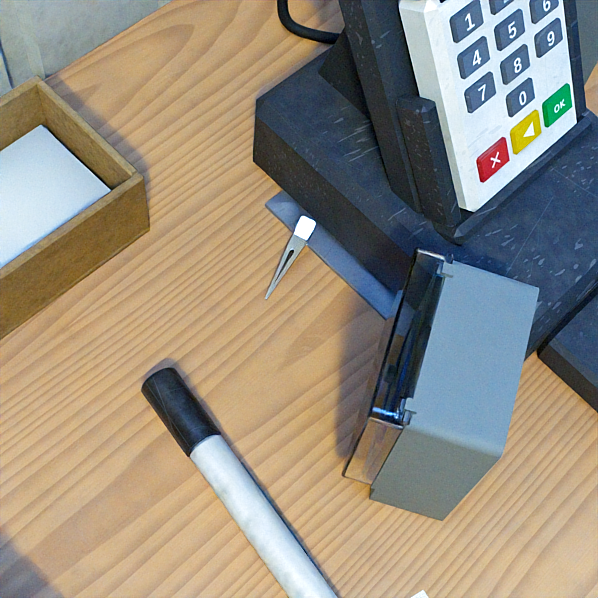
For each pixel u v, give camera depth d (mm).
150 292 442
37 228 418
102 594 389
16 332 423
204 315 442
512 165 419
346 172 426
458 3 357
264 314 448
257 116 436
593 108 530
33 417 410
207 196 466
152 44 493
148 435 417
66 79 475
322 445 429
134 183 410
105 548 396
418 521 425
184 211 460
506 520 432
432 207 412
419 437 340
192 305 443
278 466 422
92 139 416
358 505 422
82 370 422
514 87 399
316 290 458
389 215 422
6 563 387
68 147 445
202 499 411
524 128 412
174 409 406
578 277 428
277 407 432
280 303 452
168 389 408
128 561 396
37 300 419
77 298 434
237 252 457
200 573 399
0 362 417
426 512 417
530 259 426
